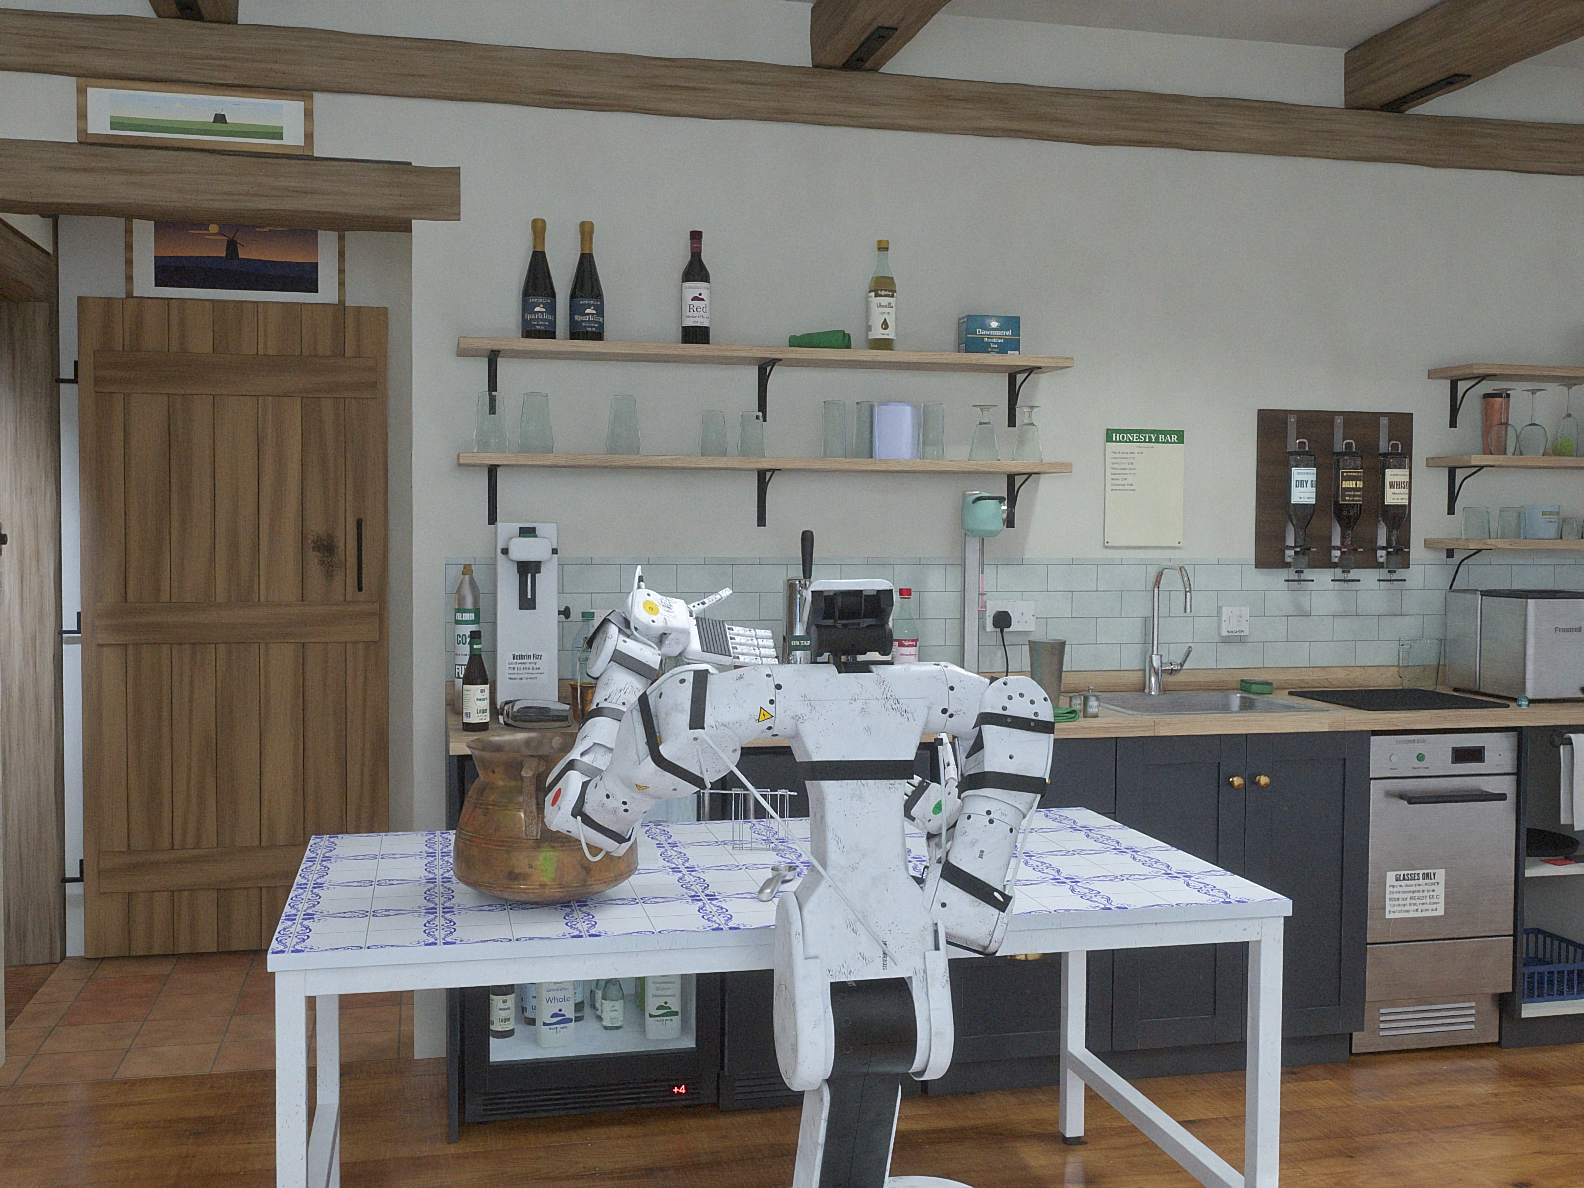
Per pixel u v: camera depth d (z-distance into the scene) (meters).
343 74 3.852
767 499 4.204
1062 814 3.456
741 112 4.081
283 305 4.950
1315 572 4.581
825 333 4.050
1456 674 4.480
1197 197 4.456
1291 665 4.575
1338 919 3.983
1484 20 3.946
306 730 5.016
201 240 4.967
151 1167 3.364
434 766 4.032
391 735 5.172
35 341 4.809
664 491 4.140
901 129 4.209
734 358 3.997
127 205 3.825
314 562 5.001
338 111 3.914
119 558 4.877
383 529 5.042
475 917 2.529
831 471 4.211
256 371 4.920
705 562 4.164
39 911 4.876
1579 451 4.779
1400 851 4.030
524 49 3.951
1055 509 4.395
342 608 5.004
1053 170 4.353
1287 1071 4.002
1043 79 4.336
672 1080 3.649
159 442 4.888
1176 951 3.883
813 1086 2.102
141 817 4.921
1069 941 2.604
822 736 2.136
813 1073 2.080
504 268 4.022
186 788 4.946
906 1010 2.122
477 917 2.529
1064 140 4.323
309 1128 3.585
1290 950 3.955
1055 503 4.394
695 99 4.052
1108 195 4.394
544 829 2.501
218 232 4.977
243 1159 3.409
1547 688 4.211
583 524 4.094
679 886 2.752
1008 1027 3.788
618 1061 3.584
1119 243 4.407
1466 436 4.687
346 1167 3.371
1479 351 4.686
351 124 3.922
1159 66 4.414
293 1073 2.332
